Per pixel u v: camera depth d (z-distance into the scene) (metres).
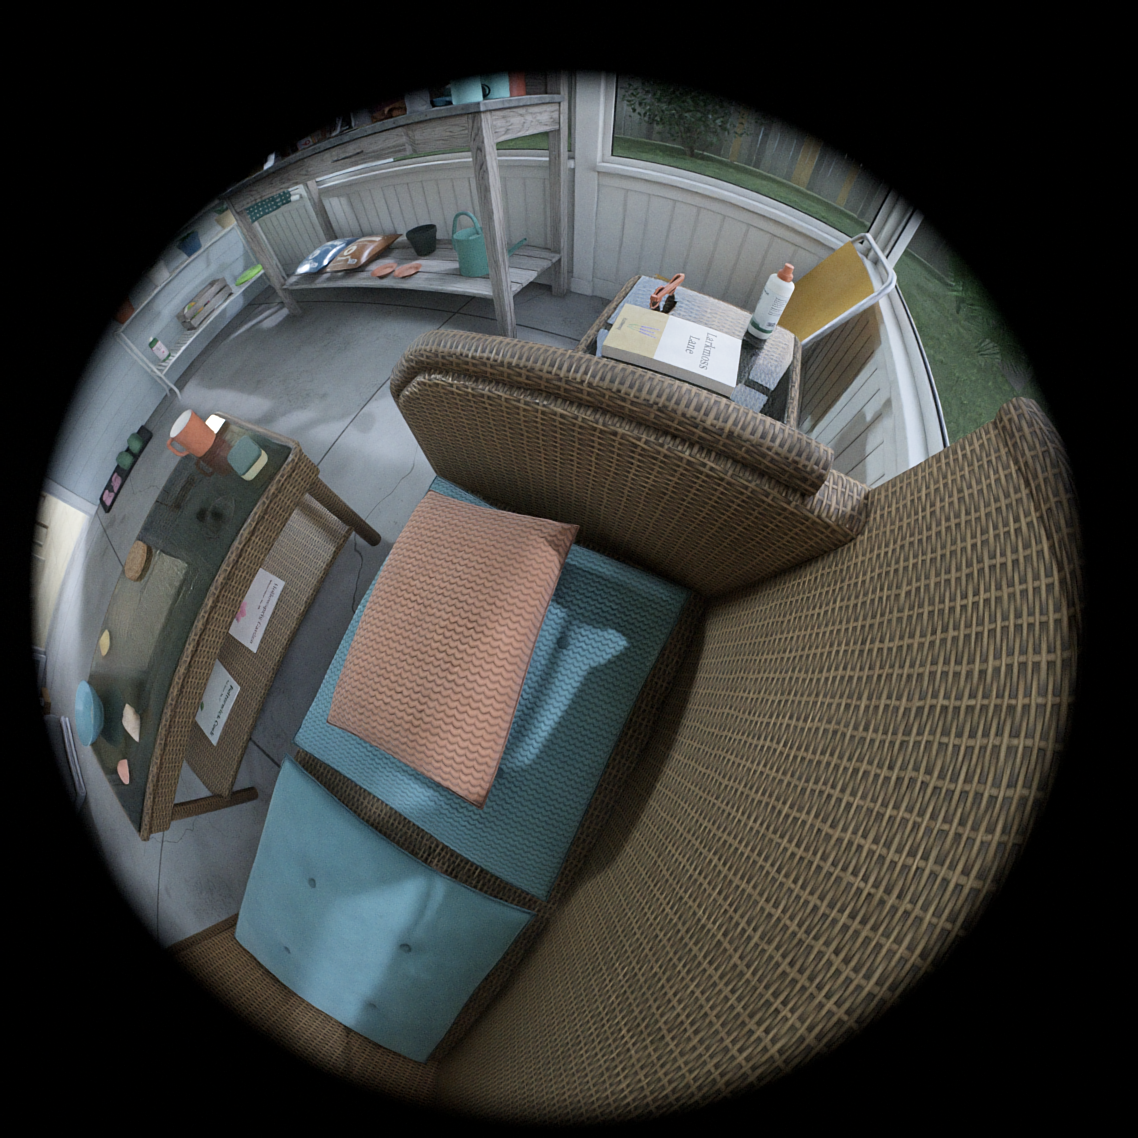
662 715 0.580
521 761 0.497
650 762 0.527
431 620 0.430
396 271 1.054
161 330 1.029
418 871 0.474
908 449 0.367
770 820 0.247
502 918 0.451
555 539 0.498
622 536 0.585
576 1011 0.265
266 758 0.834
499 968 0.467
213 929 0.391
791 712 0.298
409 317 1.280
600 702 0.523
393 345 1.228
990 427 0.148
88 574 1.007
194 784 0.793
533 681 0.517
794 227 0.634
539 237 1.094
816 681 0.285
